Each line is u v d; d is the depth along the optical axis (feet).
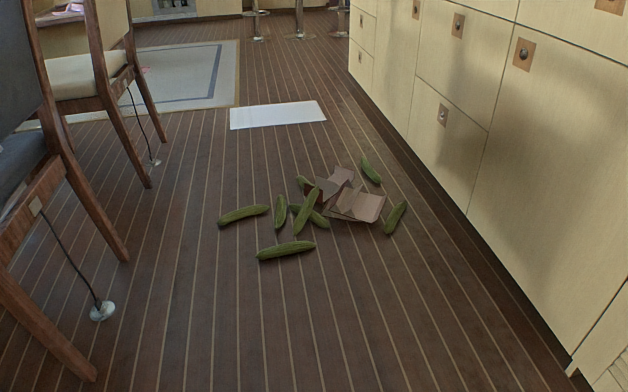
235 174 5.057
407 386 2.648
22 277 3.514
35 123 6.691
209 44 11.195
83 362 2.573
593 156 2.186
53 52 7.903
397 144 5.704
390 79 5.574
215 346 2.939
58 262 3.700
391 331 3.035
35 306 2.207
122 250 3.631
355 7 6.889
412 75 4.772
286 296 3.347
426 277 3.507
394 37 5.203
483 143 3.398
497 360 2.784
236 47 10.762
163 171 5.151
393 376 2.716
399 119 5.409
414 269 3.593
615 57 1.916
